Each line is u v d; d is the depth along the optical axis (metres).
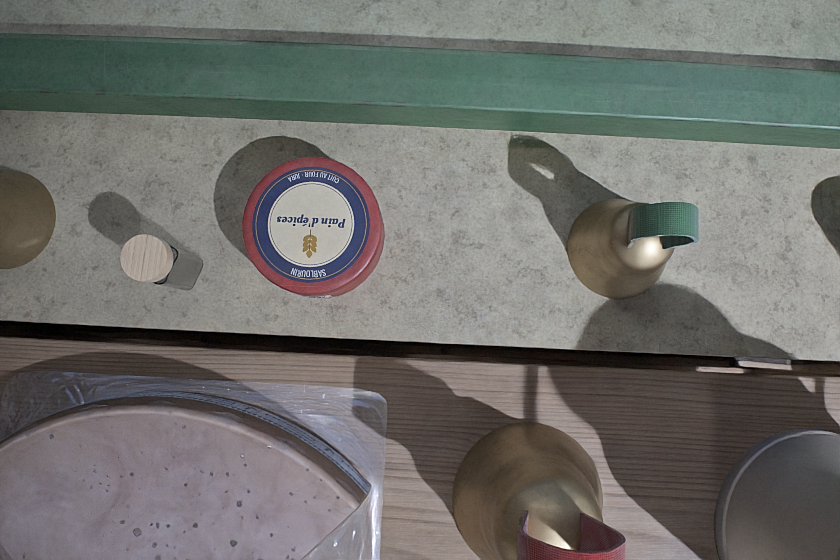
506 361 1.299
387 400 0.778
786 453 0.709
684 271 0.756
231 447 0.670
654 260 0.662
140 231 0.761
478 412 0.777
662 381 0.781
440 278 0.755
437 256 0.758
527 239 0.760
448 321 0.749
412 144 0.773
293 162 0.697
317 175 0.695
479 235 0.761
